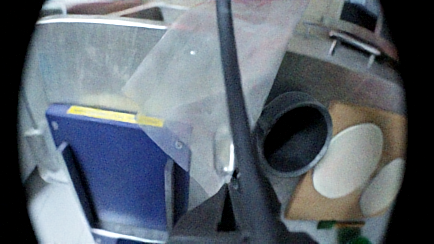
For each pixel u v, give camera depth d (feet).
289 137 1.159
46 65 0.984
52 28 0.883
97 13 1.774
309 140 1.091
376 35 2.011
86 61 0.984
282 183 1.428
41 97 2.129
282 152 1.159
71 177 1.172
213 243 0.209
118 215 1.478
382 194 1.406
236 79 0.209
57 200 2.309
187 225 0.244
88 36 0.919
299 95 0.886
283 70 1.005
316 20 3.407
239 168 0.172
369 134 1.103
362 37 2.284
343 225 1.690
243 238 0.213
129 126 1.059
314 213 1.527
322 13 3.337
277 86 1.050
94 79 1.037
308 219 1.568
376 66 1.569
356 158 1.198
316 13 3.345
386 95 1.050
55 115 1.025
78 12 1.463
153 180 1.263
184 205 1.388
